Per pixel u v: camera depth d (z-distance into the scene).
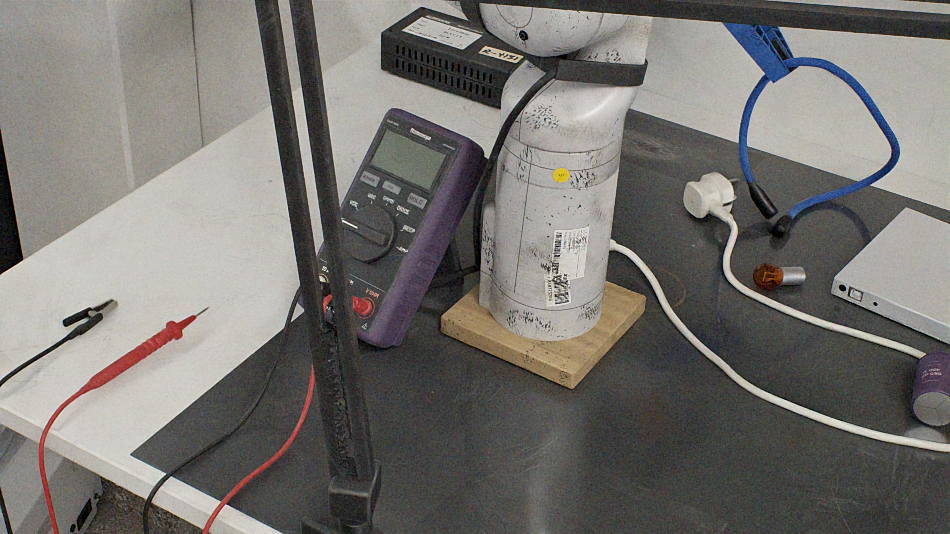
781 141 1.419
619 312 1.139
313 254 0.800
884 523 0.983
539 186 1.026
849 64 1.360
